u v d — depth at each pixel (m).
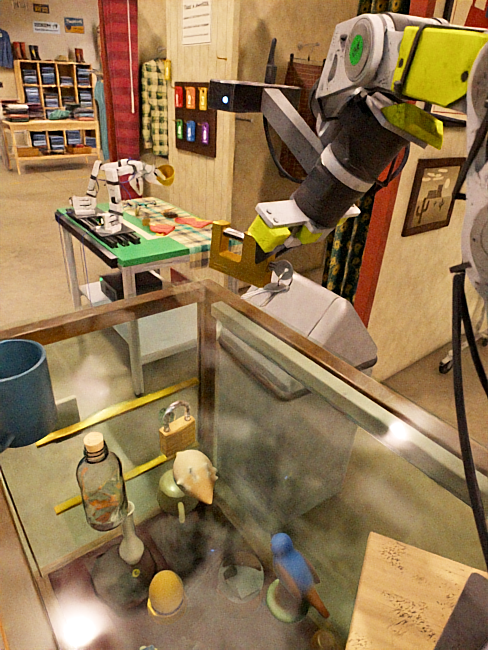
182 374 2.171
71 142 8.594
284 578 0.482
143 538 1.039
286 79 2.498
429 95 0.244
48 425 0.466
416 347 2.311
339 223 0.493
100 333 2.478
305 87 2.588
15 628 0.305
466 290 2.430
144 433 1.788
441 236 1.944
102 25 2.963
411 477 1.648
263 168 2.796
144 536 1.044
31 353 0.475
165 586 0.654
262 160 2.763
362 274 1.720
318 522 1.454
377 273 1.695
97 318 0.750
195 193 2.577
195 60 2.224
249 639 0.849
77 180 6.301
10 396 0.415
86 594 0.908
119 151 3.301
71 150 6.995
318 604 0.470
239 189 2.748
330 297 1.105
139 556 0.755
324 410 1.228
